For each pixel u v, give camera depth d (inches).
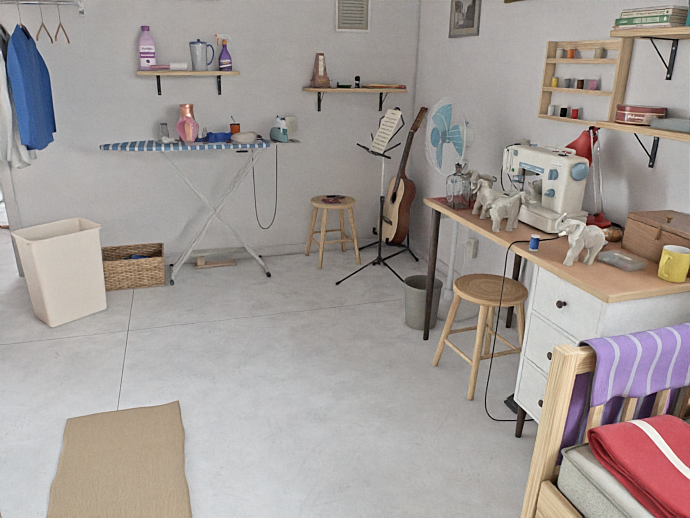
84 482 69.29
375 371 97.36
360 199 158.34
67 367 96.15
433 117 112.06
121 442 77.06
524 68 104.08
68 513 64.01
